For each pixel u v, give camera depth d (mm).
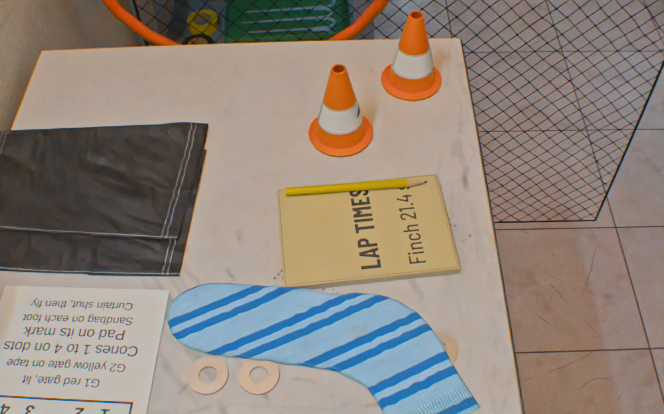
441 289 582
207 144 691
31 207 645
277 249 612
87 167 672
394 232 609
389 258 593
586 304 1462
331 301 576
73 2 939
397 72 709
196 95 734
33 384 539
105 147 687
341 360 543
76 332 566
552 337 1419
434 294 579
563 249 1549
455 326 560
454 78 736
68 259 610
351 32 932
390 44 773
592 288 1485
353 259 593
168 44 950
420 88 714
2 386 538
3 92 740
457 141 682
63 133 700
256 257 608
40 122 719
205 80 748
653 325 1425
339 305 573
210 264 605
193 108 722
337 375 539
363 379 533
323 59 761
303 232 612
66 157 681
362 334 557
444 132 690
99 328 568
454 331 558
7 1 748
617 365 1375
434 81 726
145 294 586
